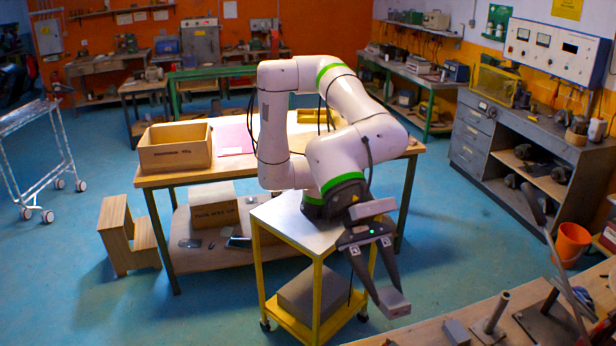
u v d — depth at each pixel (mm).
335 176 707
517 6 3011
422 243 2504
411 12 4474
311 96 5664
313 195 1369
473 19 3663
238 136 2055
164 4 4835
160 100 5489
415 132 4398
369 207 632
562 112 2275
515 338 817
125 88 3475
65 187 3057
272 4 5537
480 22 3579
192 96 5655
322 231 1341
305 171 1304
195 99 5503
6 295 1827
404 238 2555
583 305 743
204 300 1999
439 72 3999
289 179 1299
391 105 4807
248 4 5428
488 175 3094
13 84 5414
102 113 4983
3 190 2954
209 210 2255
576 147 2030
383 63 4732
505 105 2715
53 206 2764
